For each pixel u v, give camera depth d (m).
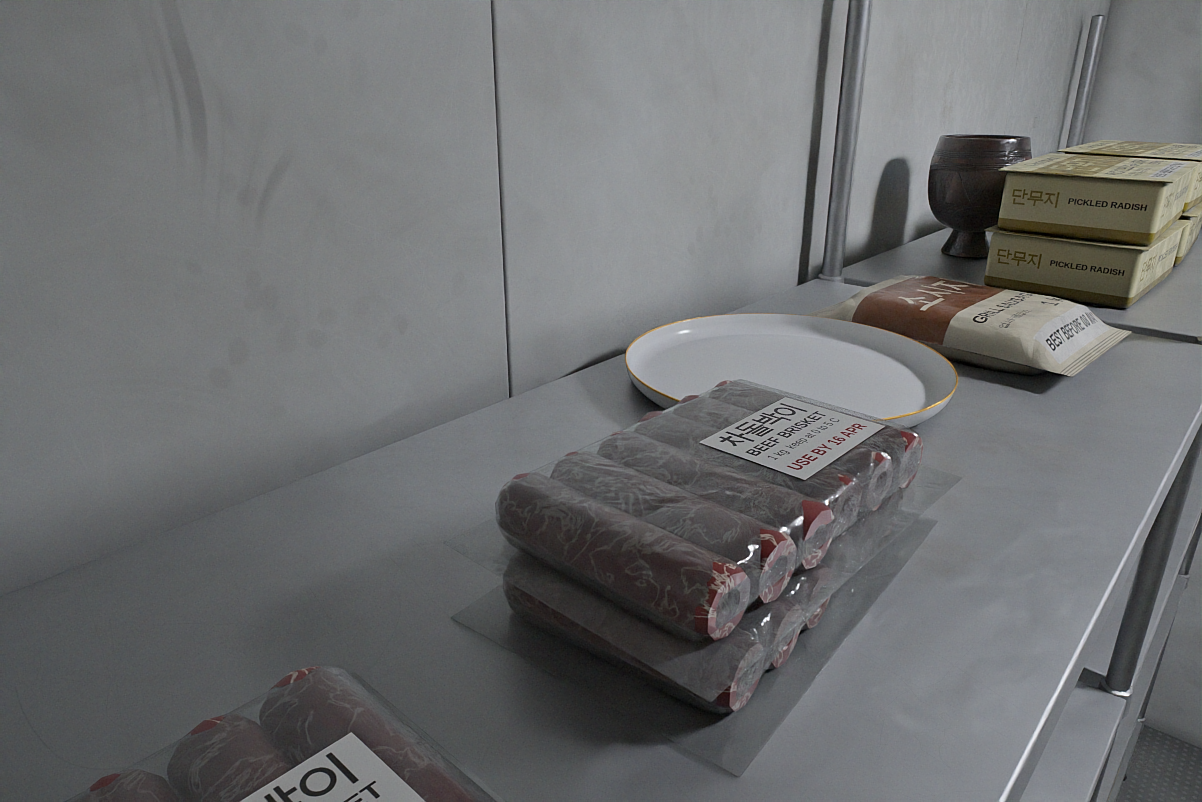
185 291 0.480
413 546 0.469
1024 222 0.949
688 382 0.688
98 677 0.369
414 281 0.602
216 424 0.514
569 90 0.672
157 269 0.465
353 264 0.560
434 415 0.648
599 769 0.320
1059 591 0.427
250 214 0.498
